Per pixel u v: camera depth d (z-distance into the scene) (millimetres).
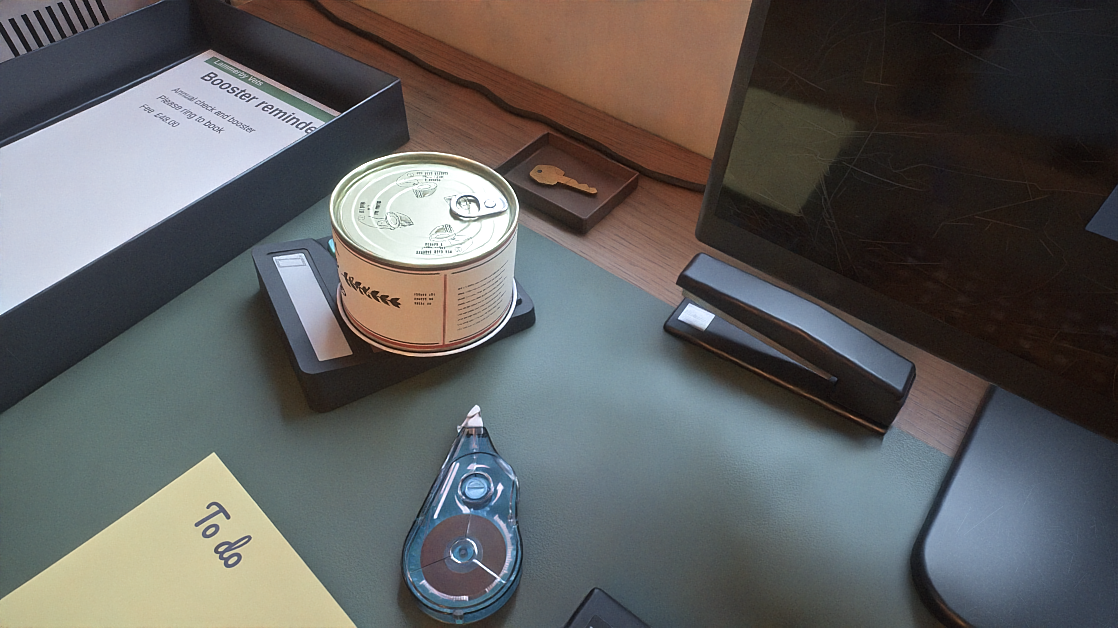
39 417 402
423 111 616
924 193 281
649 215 529
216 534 355
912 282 304
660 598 340
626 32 588
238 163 549
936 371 436
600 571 348
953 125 261
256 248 449
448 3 698
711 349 438
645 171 557
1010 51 239
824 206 310
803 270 335
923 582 338
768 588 345
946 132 264
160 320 451
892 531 365
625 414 410
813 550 358
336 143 520
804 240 325
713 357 439
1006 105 248
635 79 610
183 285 465
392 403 412
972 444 387
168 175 538
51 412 405
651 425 405
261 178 478
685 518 368
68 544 354
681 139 616
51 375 417
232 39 650
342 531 360
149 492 373
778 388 424
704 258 428
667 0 548
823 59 277
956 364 313
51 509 366
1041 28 230
